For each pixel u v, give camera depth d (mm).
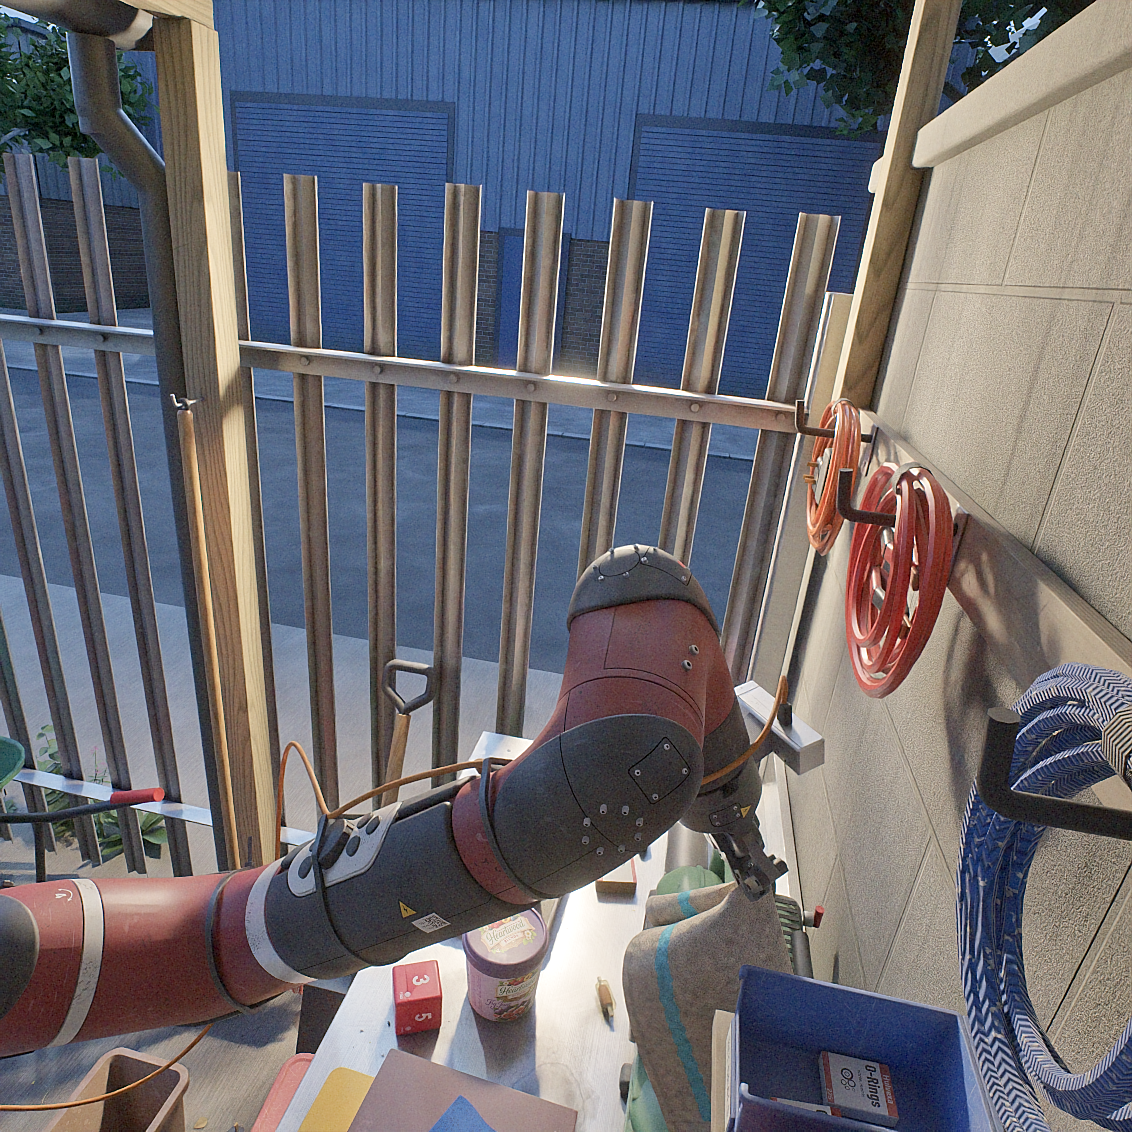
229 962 512
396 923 428
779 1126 468
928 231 966
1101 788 389
